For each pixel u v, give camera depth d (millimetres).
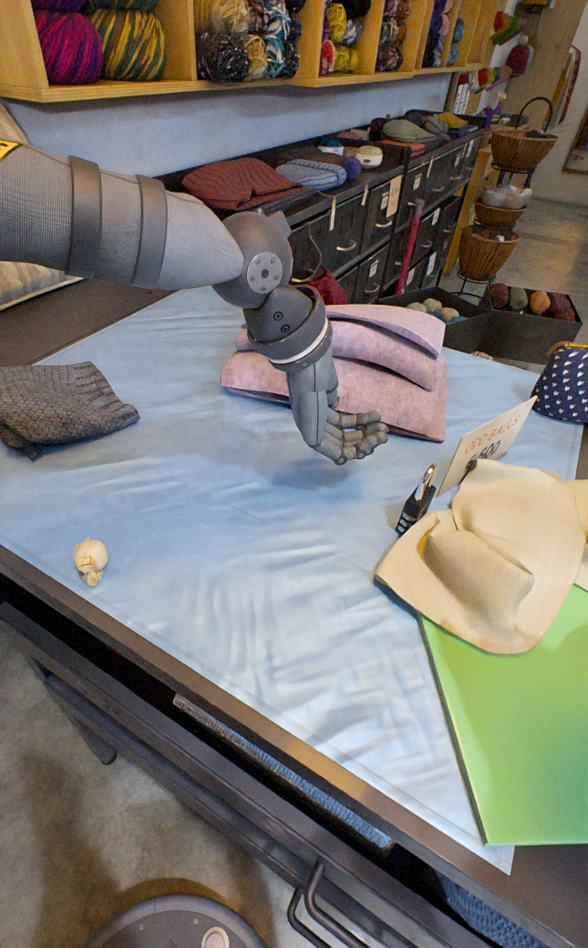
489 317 2117
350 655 388
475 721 345
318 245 1438
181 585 430
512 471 522
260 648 389
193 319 827
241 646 390
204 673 372
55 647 595
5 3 727
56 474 529
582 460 588
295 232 1285
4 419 533
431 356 602
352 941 434
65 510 490
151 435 587
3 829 1088
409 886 482
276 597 425
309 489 529
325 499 518
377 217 1804
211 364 718
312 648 391
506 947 404
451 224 2813
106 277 288
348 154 1835
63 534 467
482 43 2848
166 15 995
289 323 342
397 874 489
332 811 472
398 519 501
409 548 447
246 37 1072
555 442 612
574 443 612
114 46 917
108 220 257
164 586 429
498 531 462
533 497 503
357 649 392
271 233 307
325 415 414
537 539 451
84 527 475
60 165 249
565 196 5761
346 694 365
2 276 789
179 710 597
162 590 426
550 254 4334
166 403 638
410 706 360
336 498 520
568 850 300
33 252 256
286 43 1189
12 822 1099
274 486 530
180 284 303
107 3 887
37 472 530
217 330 800
